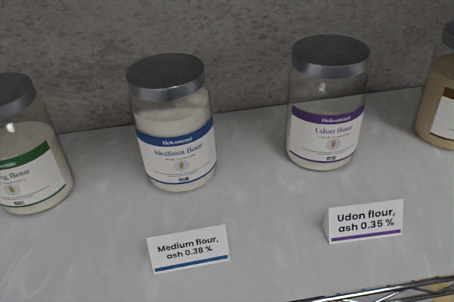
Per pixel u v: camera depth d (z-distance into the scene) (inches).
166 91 15.65
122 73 23.46
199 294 14.91
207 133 17.83
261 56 24.09
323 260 15.74
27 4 20.34
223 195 18.98
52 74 22.87
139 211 18.50
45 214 18.73
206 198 18.89
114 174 20.71
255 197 18.74
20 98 15.86
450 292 15.49
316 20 23.16
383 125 22.61
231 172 20.25
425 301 31.30
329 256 15.87
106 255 16.62
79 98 24.07
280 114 24.17
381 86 26.77
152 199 19.07
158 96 15.78
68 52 22.21
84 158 21.96
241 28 22.80
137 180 20.23
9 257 16.86
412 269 15.17
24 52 21.85
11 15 20.56
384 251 15.89
